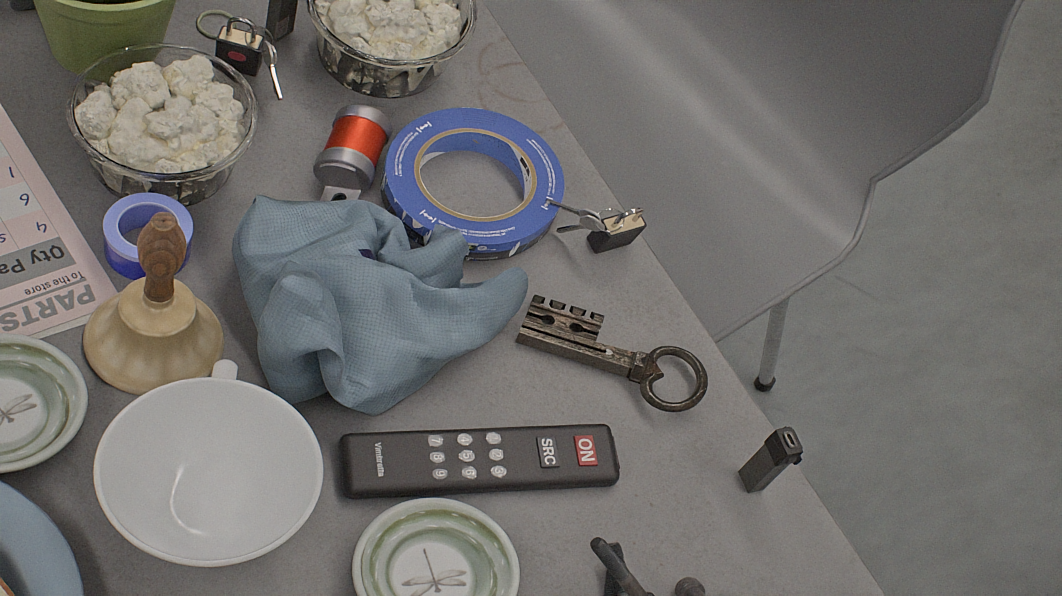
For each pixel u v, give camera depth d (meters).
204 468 0.889
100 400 0.917
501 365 0.992
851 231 1.441
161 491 0.875
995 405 1.961
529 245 1.042
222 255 0.989
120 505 0.834
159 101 0.966
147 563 0.871
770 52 1.497
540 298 1.017
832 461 1.862
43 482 0.883
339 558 0.898
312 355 0.910
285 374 0.908
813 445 1.868
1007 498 1.890
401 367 0.918
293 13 1.080
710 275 1.399
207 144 0.964
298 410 0.943
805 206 1.462
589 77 1.511
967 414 1.944
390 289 0.921
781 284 1.400
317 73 1.086
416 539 0.905
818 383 1.918
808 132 1.484
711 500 0.974
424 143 1.044
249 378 0.947
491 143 1.068
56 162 0.999
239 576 0.879
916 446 1.901
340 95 1.080
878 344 1.971
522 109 1.110
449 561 0.903
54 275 0.954
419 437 0.933
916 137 1.397
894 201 2.108
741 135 1.504
